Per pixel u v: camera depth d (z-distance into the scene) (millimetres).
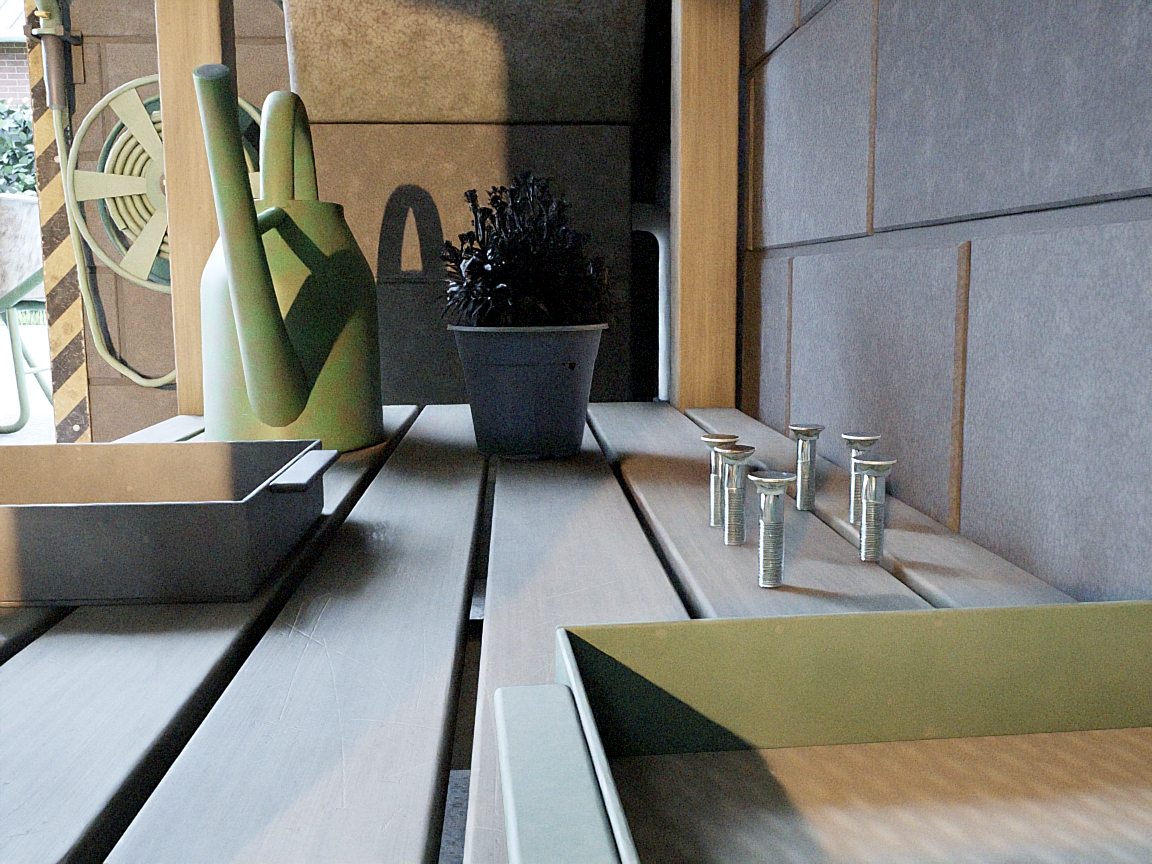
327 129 1285
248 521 461
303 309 828
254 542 471
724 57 1129
